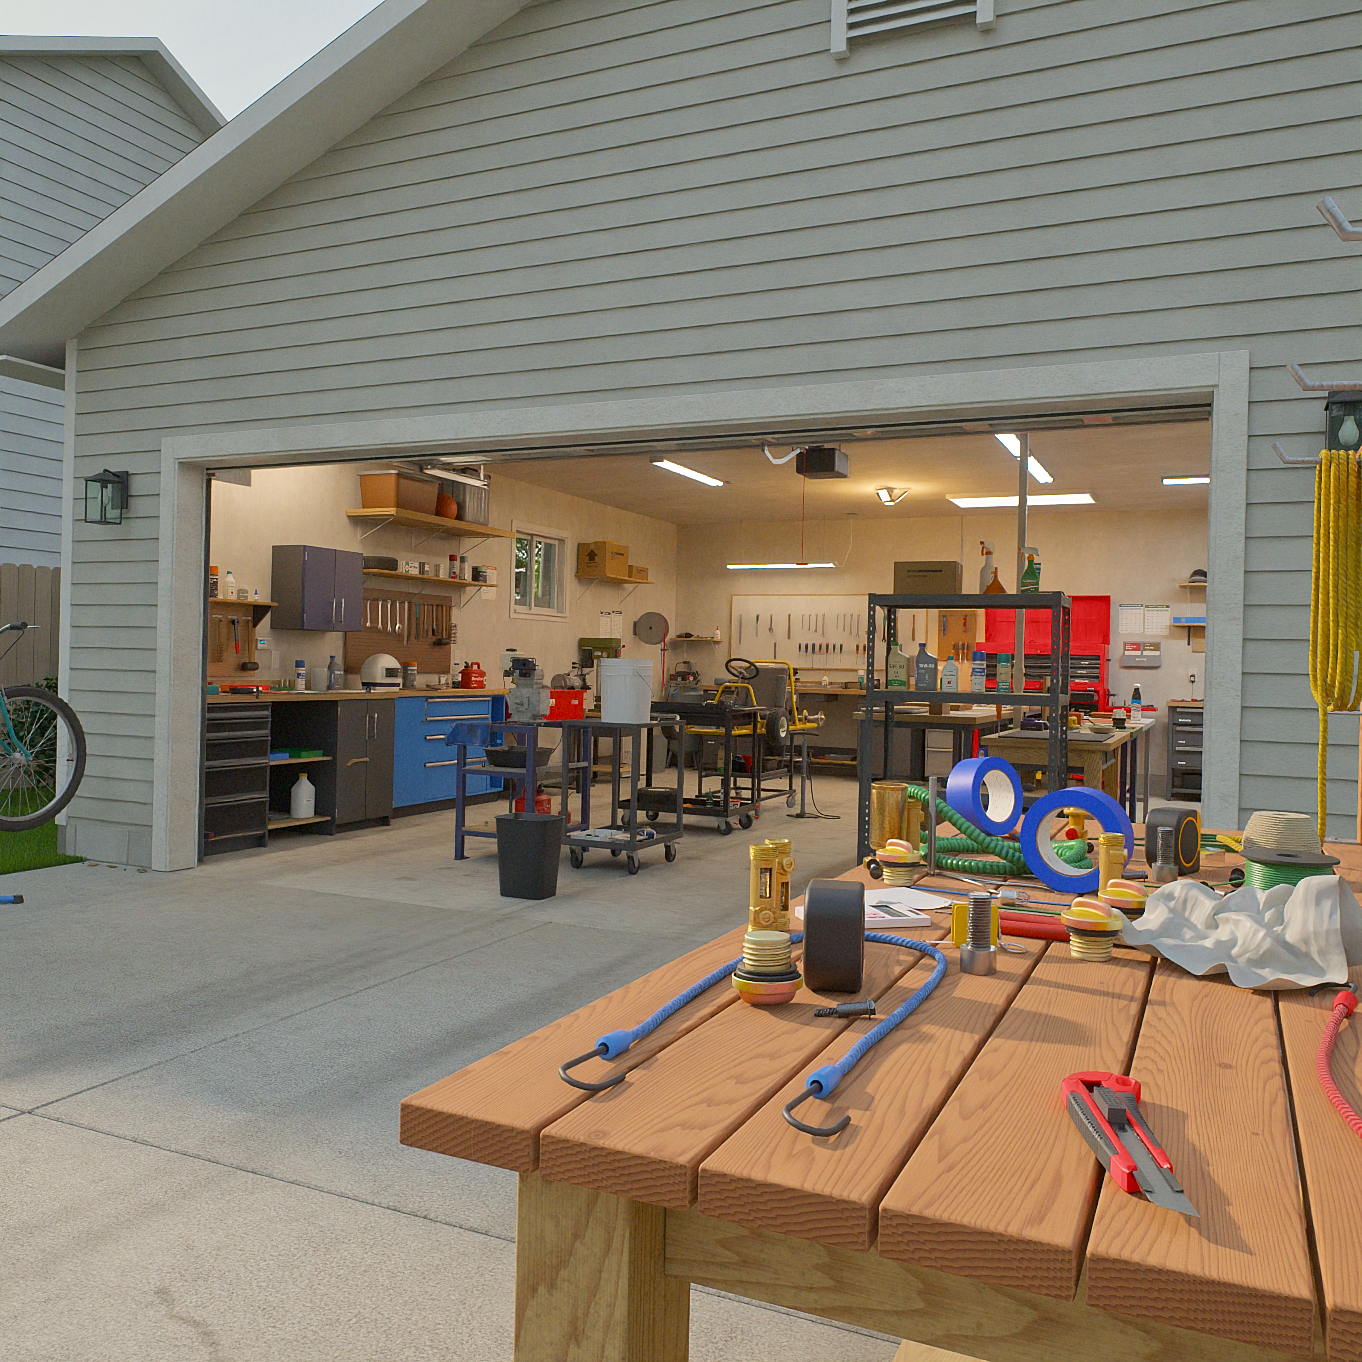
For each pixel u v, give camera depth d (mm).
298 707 7575
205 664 6358
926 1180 581
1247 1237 530
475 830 6635
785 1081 724
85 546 6390
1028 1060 765
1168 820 1482
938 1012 867
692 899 5701
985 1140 633
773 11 4759
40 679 9464
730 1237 688
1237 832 1916
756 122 4788
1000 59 4380
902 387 4489
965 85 4438
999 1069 746
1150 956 1057
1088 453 8411
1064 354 4280
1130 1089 678
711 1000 885
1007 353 4355
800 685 12046
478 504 9290
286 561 7611
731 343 4817
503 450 5473
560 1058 747
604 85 5074
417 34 5194
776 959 860
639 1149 610
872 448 8415
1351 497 1546
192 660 6193
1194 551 11043
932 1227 544
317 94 5335
